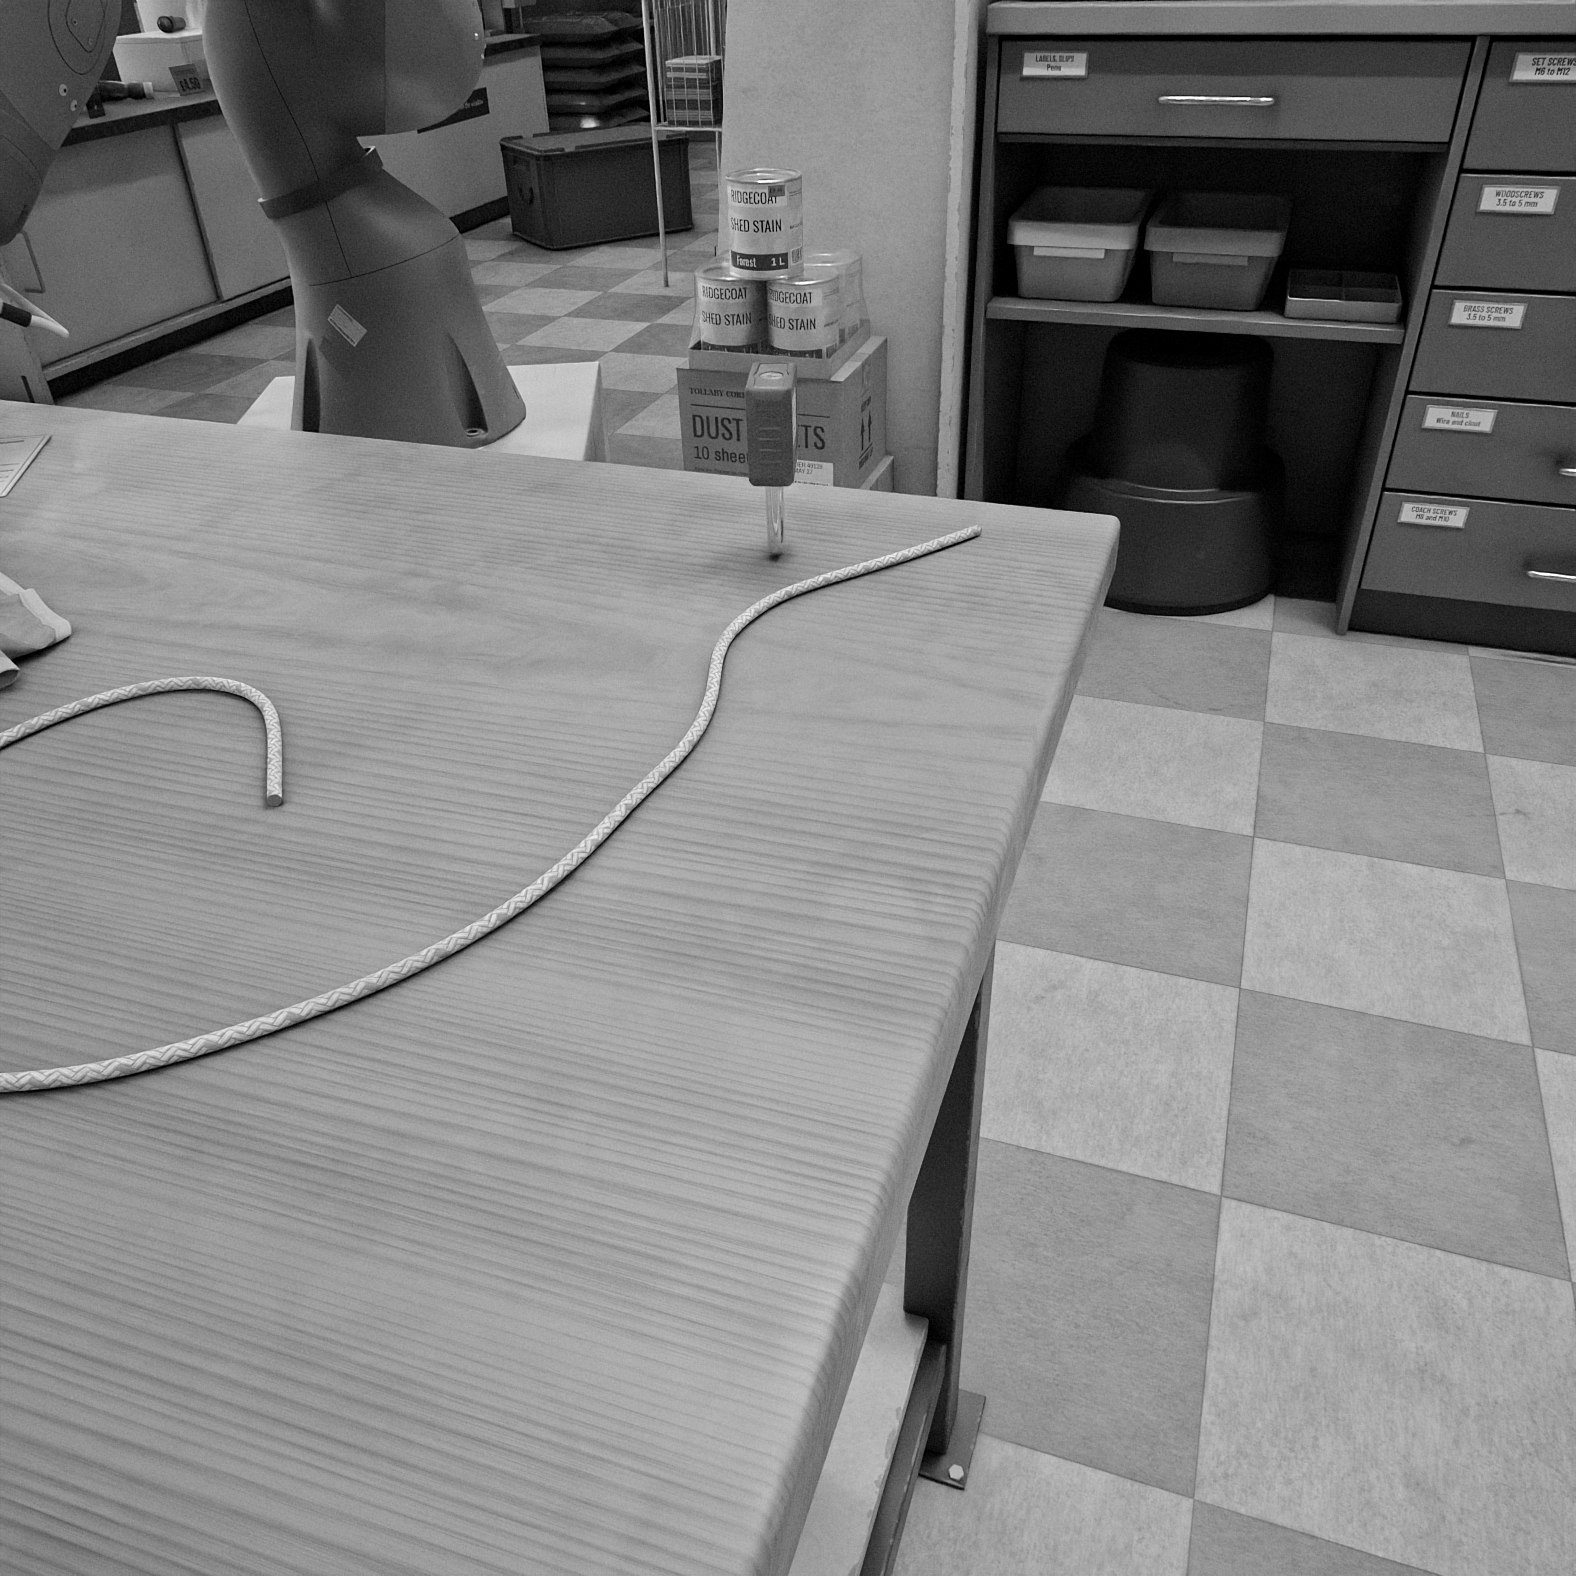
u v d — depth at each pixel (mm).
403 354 1251
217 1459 263
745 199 1826
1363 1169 1266
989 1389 1091
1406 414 1941
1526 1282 1160
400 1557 247
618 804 442
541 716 500
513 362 3555
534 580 600
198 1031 364
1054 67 1845
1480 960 1504
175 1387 277
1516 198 1749
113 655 550
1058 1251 1199
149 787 467
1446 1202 1232
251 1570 246
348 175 1190
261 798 459
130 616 580
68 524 670
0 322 3237
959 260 1976
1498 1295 1150
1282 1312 1142
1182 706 1983
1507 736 1890
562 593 588
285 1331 287
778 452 570
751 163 2078
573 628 559
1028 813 462
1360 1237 1203
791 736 483
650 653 539
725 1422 267
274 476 719
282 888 416
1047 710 494
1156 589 2205
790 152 2049
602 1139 329
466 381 1299
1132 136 1891
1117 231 1971
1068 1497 1016
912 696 505
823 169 2046
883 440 2193
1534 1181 1249
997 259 2097
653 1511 253
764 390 555
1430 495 1994
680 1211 310
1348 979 1484
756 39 1975
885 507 659
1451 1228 1208
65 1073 346
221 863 428
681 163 4755
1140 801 1781
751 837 432
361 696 516
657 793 455
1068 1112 1334
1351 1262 1181
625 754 476
